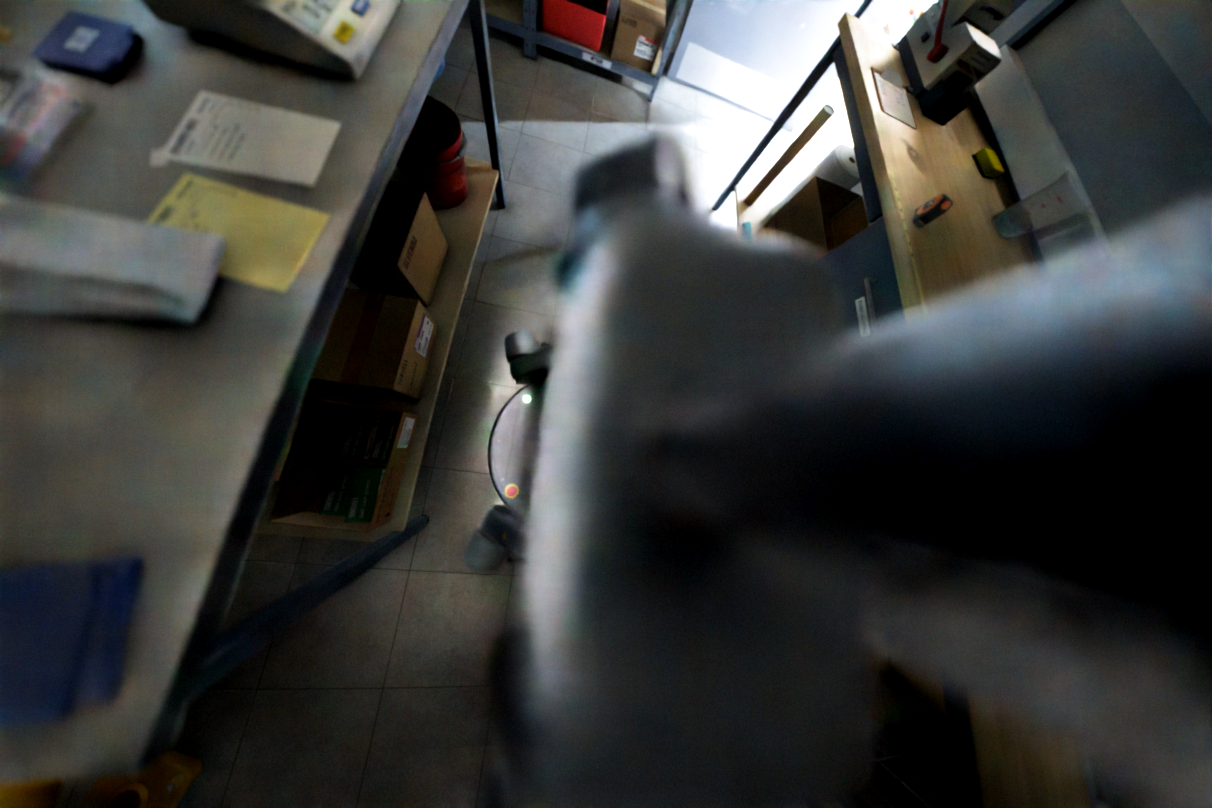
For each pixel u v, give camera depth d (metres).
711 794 0.092
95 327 0.322
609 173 0.219
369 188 0.449
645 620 0.100
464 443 1.170
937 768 0.881
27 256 0.277
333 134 0.446
